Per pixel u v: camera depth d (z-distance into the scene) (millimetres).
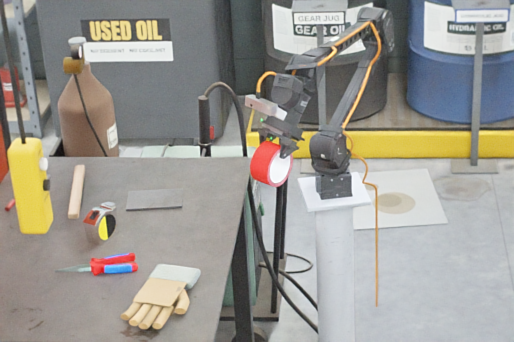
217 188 3088
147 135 5227
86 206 3035
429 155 5026
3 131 3442
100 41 5029
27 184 1950
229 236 2857
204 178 3144
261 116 5172
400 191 4775
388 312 4005
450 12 4783
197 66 5041
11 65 1873
